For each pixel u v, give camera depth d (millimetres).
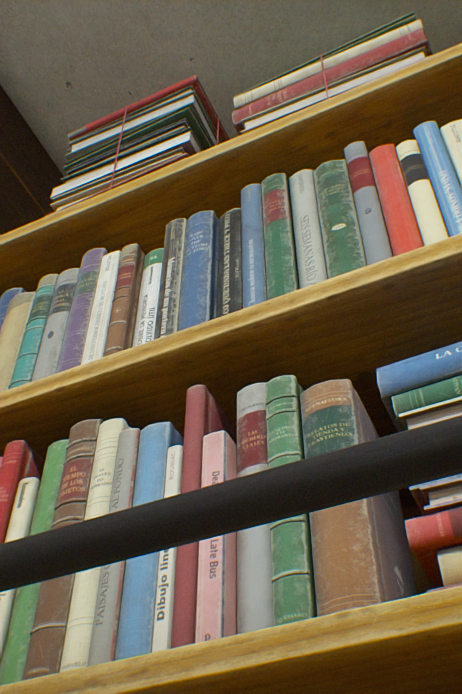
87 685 491
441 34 1364
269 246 778
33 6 1335
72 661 538
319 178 823
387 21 1349
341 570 499
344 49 1054
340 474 375
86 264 907
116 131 1205
